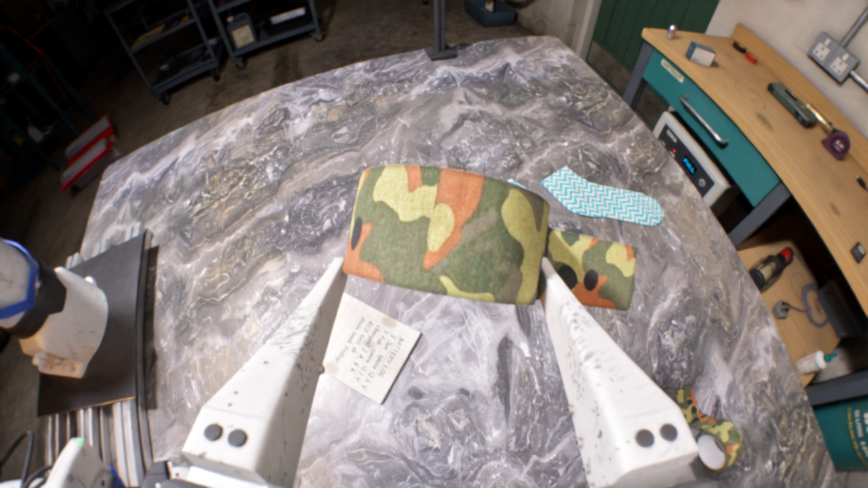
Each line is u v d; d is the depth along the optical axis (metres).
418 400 0.407
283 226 0.528
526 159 0.591
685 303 0.460
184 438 0.360
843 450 0.490
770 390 0.377
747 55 0.760
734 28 0.833
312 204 0.548
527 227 0.103
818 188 0.491
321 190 0.561
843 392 0.431
